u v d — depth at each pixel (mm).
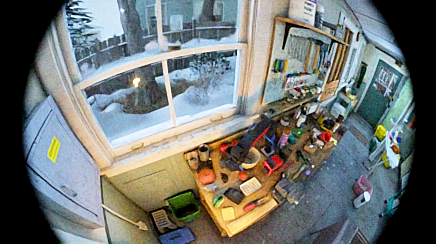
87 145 562
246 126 1231
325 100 2042
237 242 1266
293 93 1119
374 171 1717
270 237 1282
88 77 471
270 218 1472
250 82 923
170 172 1101
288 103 1187
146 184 1034
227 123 1047
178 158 1045
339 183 1708
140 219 1041
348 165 1942
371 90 2555
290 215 1470
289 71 1040
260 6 583
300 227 1321
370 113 2789
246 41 793
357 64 2550
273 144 973
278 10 659
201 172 947
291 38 827
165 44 617
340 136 1270
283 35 780
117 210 720
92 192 433
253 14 635
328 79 1768
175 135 952
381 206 1128
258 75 908
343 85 2247
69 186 288
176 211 1329
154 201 1269
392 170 1593
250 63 846
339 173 1849
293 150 1147
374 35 1221
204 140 1040
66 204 232
